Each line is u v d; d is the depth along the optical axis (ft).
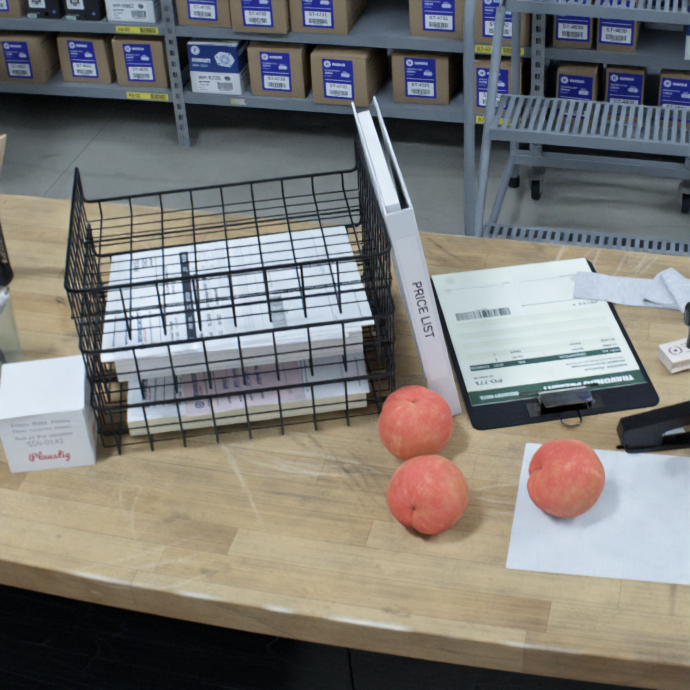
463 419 4.847
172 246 4.854
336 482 4.563
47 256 5.853
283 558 4.248
